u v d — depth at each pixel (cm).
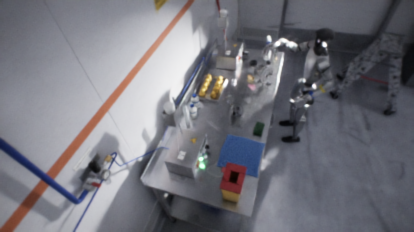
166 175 160.3
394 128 272.4
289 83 335.0
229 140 174.9
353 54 367.3
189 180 156.7
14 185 80.9
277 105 309.2
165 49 165.4
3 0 67.5
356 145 261.4
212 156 167.5
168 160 150.7
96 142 116.0
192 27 204.4
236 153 167.2
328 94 315.4
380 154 252.1
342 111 294.5
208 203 145.7
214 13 255.7
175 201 212.7
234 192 130.9
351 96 309.9
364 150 256.7
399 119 280.1
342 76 328.4
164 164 166.0
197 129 184.4
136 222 174.1
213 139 177.1
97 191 124.1
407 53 323.2
